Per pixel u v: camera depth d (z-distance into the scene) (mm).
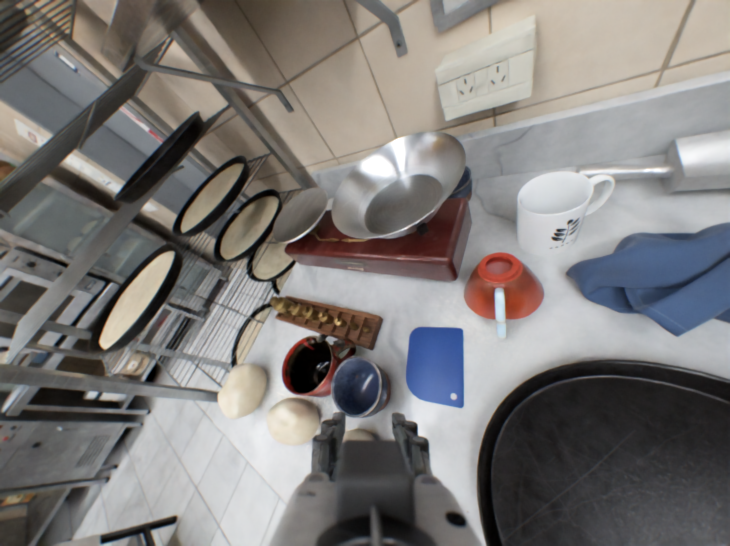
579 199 331
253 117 599
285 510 106
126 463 2085
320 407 442
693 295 238
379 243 448
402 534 83
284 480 410
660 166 324
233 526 1336
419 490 117
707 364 248
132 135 1360
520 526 257
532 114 409
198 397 571
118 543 1693
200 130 577
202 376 2143
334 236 528
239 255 725
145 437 2129
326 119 567
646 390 259
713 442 224
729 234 238
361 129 557
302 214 533
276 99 570
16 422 1629
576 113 357
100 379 434
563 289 342
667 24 282
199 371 2203
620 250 299
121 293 695
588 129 367
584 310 319
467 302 384
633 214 343
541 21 315
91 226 1895
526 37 302
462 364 358
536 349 324
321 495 113
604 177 309
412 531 85
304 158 715
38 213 1801
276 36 448
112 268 2183
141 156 1514
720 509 207
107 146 1392
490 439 291
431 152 364
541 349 321
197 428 1855
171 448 1893
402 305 460
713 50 286
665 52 300
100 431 1970
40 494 2054
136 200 563
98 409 1992
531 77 334
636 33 296
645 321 285
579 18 301
